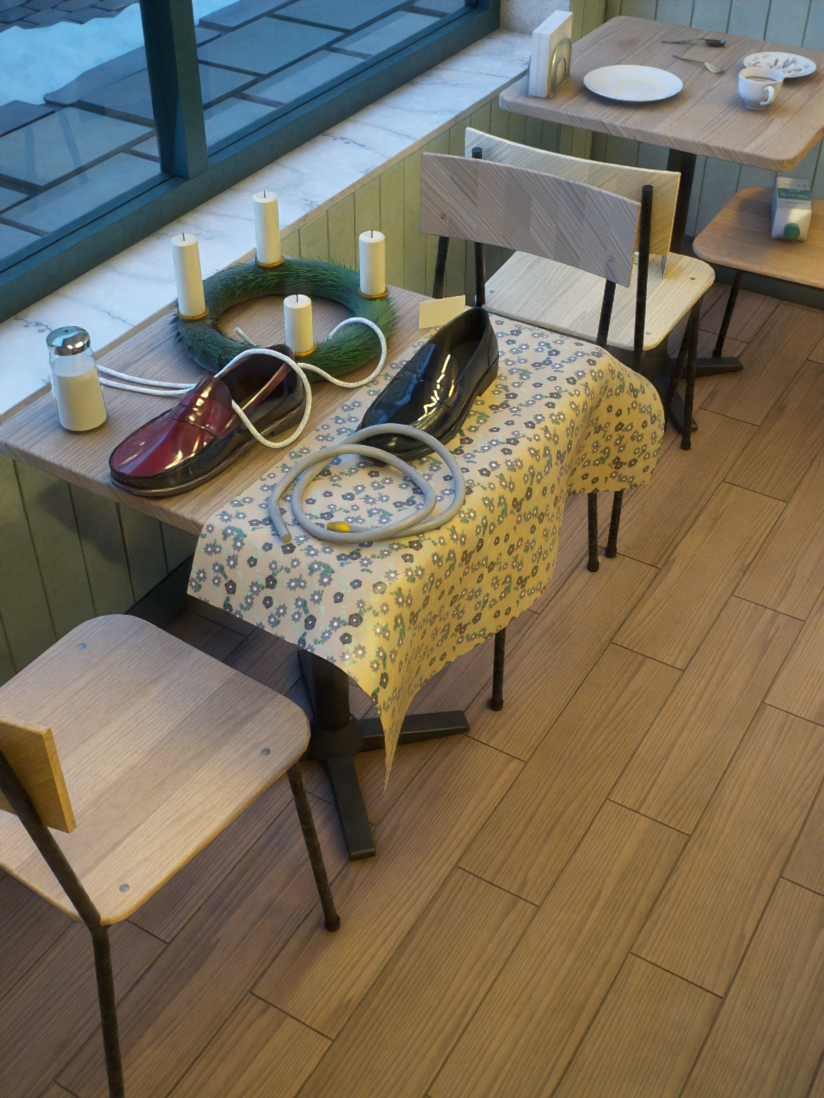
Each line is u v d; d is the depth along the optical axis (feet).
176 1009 6.024
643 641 7.953
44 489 6.585
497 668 7.318
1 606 6.605
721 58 9.013
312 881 6.578
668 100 8.394
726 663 7.809
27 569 6.684
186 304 5.778
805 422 9.820
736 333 10.846
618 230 6.823
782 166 7.701
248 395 5.475
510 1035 5.931
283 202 7.936
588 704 7.541
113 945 6.286
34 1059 5.830
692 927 6.379
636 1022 5.983
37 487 6.532
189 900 6.487
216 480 5.178
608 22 9.605
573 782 7.088
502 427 5.449
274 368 5.483
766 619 8.113
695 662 7.814
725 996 6.096
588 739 7.331
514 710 7.501
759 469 9.348
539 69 8.290
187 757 5.250
